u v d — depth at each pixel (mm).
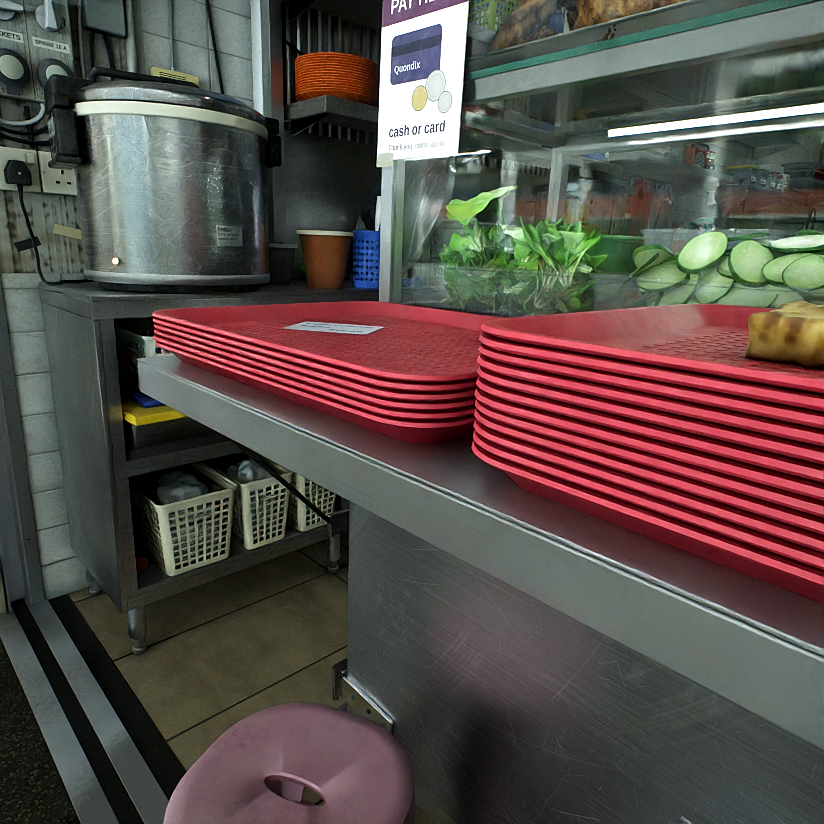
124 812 999
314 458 449
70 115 1142
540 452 309
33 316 1407
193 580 1411
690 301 646
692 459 251
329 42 1772
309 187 1828
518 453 324
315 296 1470
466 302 880
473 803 804
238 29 1589
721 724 537
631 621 274
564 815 689
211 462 1629
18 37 1248
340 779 727
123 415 1230
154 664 1346
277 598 1611
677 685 562
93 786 1040
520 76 699
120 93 1108
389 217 878
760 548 243
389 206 875
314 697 1265
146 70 1460
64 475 1502
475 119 934
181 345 615
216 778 724
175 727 1175
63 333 1306
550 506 333
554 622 657
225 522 1427
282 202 1685
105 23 1353
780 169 4216
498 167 2393
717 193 3444
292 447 470
